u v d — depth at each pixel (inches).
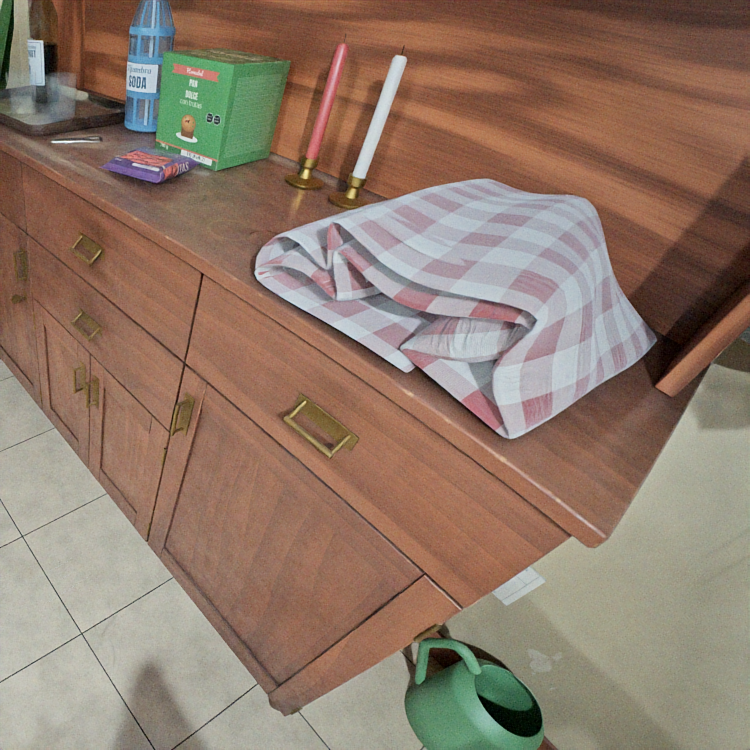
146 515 44.17
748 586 20.43
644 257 19.61
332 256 17.92
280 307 20.47
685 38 15.25
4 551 50.82
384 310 19.38
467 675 33.93
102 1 43.78
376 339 18.05
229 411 27.41
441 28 22.81
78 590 47.89
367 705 40.14
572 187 21.11
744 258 16.35
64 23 46.47
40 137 37.91
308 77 30.74
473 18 21.32
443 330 16.55
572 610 30.02
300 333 20.01
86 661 43.17
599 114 18.81
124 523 53.26
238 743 38.44
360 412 19.59
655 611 25.10
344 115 29.89
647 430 15.49
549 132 20.92
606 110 18.50
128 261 29.99
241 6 32.27
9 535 52.15
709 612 22.39
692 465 21.39
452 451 16.62
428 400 16.39
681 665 24.41
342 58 25.11
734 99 14.86
